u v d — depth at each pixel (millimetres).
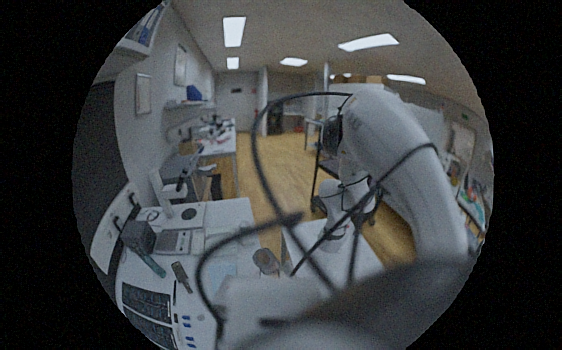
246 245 564
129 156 561
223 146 1634
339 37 1502
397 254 1128
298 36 1714
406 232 1382
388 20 562
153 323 127
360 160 159
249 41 1906
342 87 2888
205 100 2501
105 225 239
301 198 2104
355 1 478
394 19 475
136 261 337
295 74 5278
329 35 1510
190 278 382
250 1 682
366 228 1550
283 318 65
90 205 170
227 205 796
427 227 84
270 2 740
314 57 2827
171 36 664
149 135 817
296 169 2930
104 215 269
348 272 80
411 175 110
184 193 584
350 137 159
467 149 2276
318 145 1471
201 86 2501
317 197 1809
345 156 327
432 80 1420
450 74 642
